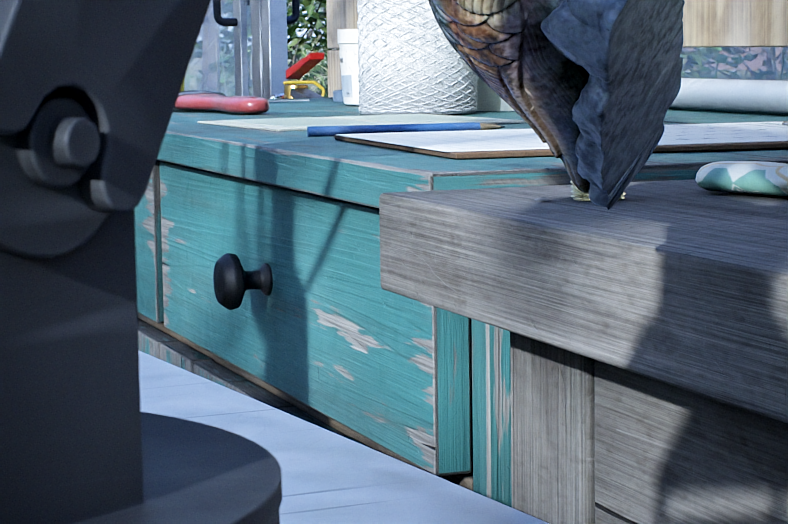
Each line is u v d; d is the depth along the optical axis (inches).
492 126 50.56
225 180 50.70
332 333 43.08
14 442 8.75
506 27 18.36
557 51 18.80
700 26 67.90
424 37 61.75
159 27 9.00
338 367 42.82
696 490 25.44
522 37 18.50
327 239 43.06
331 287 42.98
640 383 26.76
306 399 45.14
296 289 45.41
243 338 49.90
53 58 8.46
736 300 20.90
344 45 72.45
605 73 17.90
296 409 47.59
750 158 38.52
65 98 8.63
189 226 54.49
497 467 37.11
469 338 37.60
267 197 47.21
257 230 48.17
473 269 27.74
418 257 29.77
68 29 8.52
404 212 30.23
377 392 40.51
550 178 36.34
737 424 24.36
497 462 37.10
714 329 21.38
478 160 38.94
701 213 26.79
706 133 45.14
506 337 36.89
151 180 58.49
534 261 25.76
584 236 24.34
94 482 9.18
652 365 22.79
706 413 25.08
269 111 68.62
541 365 29.61
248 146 46.54
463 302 28.16
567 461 28.92
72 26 8.54
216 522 9.06
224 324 51.56
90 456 9.15
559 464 29.20
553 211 27.44
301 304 45.11
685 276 21.93
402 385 39.08
